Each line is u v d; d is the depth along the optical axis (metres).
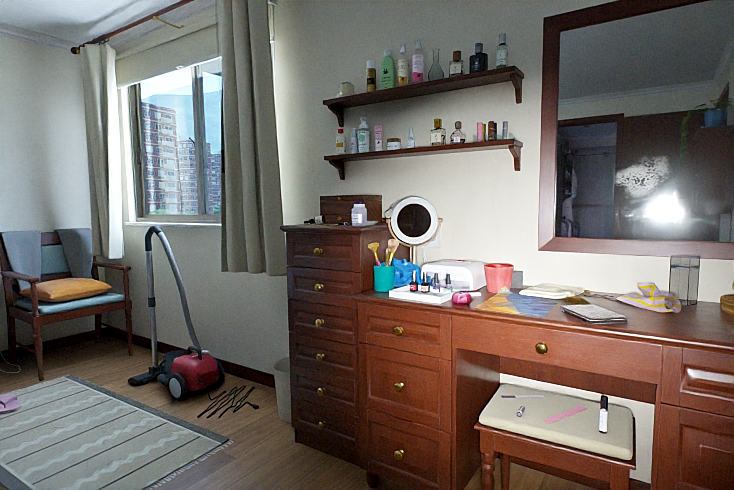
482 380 1.647
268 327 2.612
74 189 3.455
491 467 1.331
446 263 1.716
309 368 1.900
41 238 3.194
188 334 3.076
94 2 2.711
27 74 3.170
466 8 1.788
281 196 2.236
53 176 3.332
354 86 2.124
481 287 1.702
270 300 2.582
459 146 1.720
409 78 1.957
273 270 2.253
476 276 1.636
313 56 2.247
